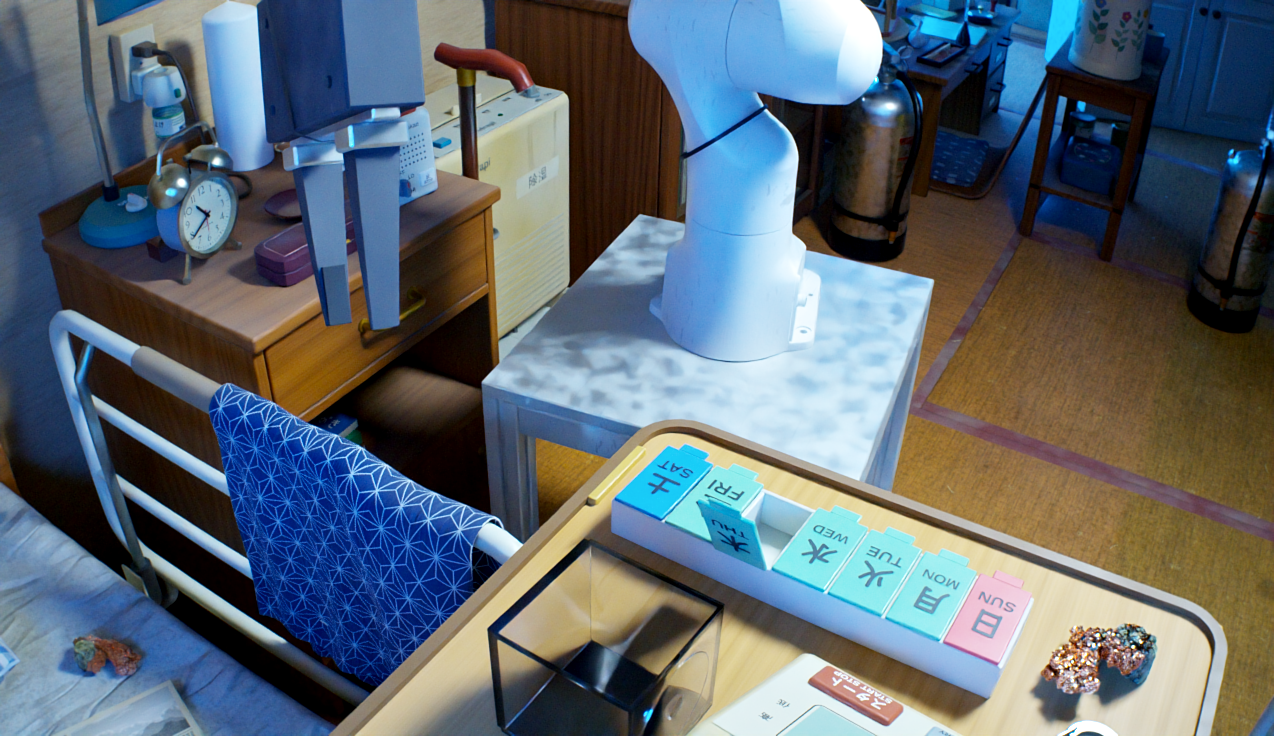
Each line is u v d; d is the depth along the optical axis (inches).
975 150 118.29
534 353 45.53
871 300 49.71
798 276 44.72
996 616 21.72
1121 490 72.27
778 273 44.23
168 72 50.80
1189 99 130.23
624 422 41.85
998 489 72.50
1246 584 63.98
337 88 19.18
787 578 22.93
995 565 24.62
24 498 54.10
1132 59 91.02
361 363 49.04
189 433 49.11
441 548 31.96
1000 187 113.66
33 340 52.06
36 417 53.56
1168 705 20.82
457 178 54.23
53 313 52.79
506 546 31.64
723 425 41.76
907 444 76.59
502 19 75.99
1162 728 20.32
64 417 55.36
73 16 47.96
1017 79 144.88
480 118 64.17
